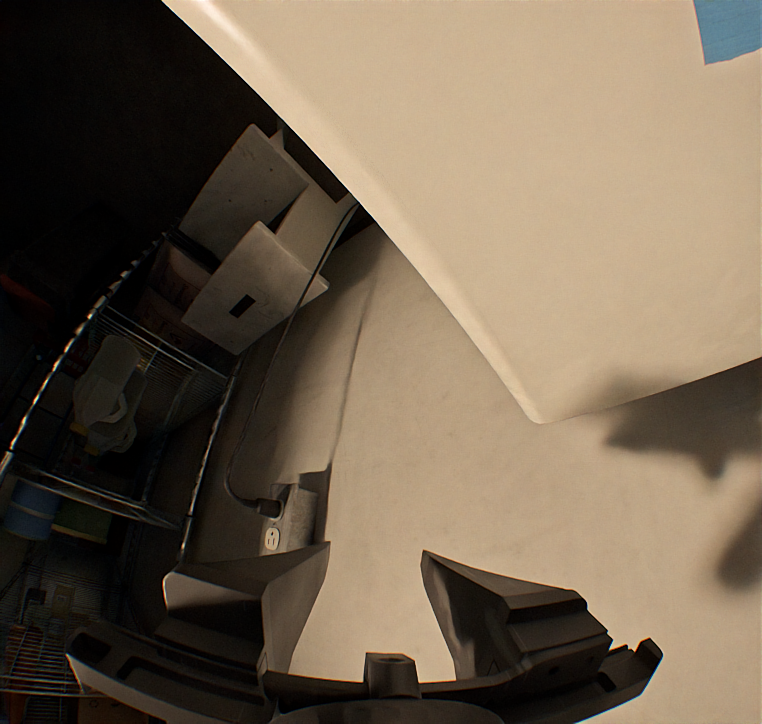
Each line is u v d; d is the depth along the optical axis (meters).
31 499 0.251
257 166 0.505
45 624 0.263
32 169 0.422
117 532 0.809
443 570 0.102
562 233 0.068
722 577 0.110
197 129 0.551
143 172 0.611
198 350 1.123
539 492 0.222
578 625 0.057
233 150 0.463
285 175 0.534
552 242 0.071
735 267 0.066
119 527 0.826
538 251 0.074
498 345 0.110
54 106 0.306
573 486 0.208
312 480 0.386
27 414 0.270
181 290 0.792
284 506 0.326
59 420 1.073
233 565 0.062
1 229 0.535
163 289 0.790
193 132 0.555
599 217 0.063
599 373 0.125
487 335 0.106
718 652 0.085
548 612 0.062
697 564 0.125
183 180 0.676
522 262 0.077
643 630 0.123
